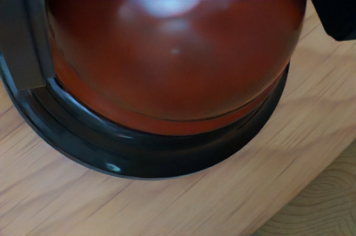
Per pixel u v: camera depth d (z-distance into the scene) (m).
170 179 0.111
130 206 0.107
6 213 0.098
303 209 0.109
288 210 0.115
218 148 0.108
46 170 0.102
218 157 0.110
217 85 0.076
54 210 0.101
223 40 0.071
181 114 0.083
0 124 0.100
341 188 0.106
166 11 0.068
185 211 0.111
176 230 0.110
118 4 0.068
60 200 0.102
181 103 0.079
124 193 0.107
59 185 0.103
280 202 0.120
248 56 0.074
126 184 0.108
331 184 0.112
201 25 0.069
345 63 0.133
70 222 0.102
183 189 0.112
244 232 0.116
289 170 0.122
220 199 0.115
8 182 0.099
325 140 0.127
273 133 0.122
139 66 0.072
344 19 0.080
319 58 0.130
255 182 0.118
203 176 0.114
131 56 0.071
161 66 0.072
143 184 0.109
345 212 0.093
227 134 0.105
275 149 0.121
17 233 0.098
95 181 0.105
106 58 0.073
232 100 0.082
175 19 0.068
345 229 0.087
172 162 0.104
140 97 0.078
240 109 0.093
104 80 0.078
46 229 0.100
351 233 0.083
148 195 0.109
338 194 0.104
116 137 0.096
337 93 0.131
